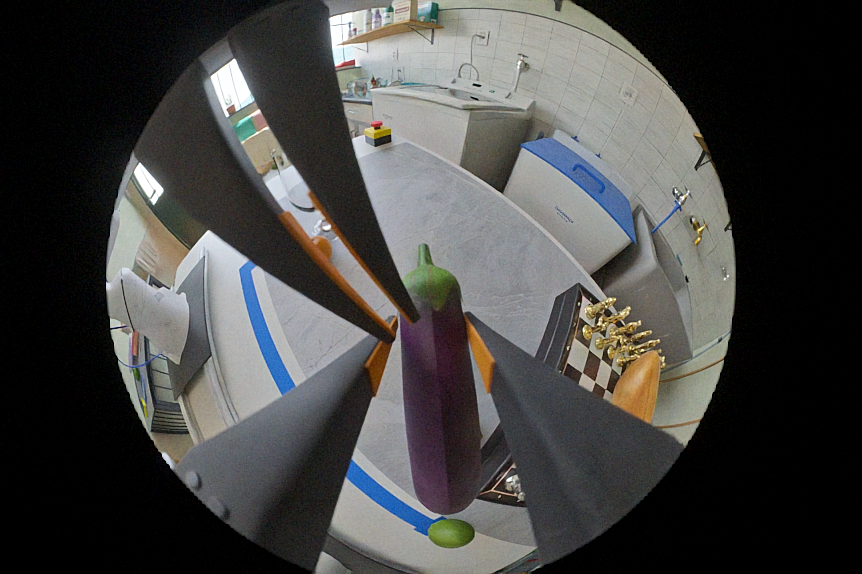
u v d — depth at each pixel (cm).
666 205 29.1
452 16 30.4
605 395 15.0
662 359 10.8
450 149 58.5
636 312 38.4
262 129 92.0
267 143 99.5
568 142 54.0
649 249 29.8
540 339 25.8
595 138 47.3
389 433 19.2
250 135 86.8
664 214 32.5
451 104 42.1
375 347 6.4
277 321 25.2
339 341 24.8
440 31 45.6
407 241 33.1
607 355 17.7
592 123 42.8
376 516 11.2
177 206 60.7
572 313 21.0
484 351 5.7
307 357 23.2
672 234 31.2
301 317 25.8
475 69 59.4
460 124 47.6
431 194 39.5
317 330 25.2
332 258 31.0
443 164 46.2
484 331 7.2
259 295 26.9
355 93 96.0
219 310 24.4
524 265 32.1
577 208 42.5
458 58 61.0
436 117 51.4
